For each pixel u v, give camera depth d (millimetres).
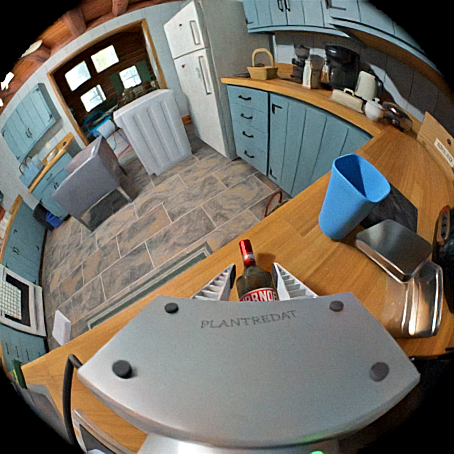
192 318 54
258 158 1309
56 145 1337
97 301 1103
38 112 662
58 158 1197
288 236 208
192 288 192
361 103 391
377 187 127
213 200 1471
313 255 188
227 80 905
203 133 1716
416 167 237
